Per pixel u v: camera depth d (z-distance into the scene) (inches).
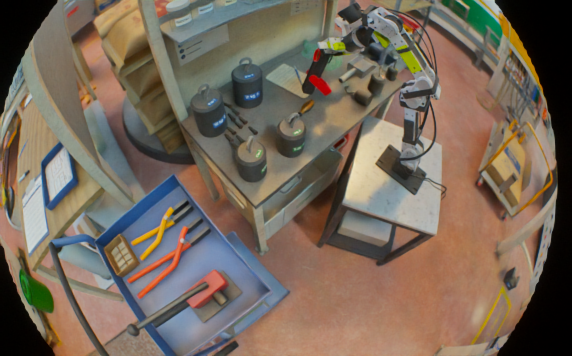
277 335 50.12
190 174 67.82
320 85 35.53
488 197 64.81
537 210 60.76
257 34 38.18
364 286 55.01
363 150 41.01
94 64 96.49
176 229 28.66
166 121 63.78
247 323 48.36
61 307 46.45
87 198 26.83
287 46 45.37
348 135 62.34
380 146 41.45
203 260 27.15
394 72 41.50
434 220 35.48
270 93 40.94
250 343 49.11
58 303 46.80
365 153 40.76
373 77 39.23
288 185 66.43
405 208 36.49
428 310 50.80
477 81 94.38
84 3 83.22
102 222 37.66
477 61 98.93
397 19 21.62
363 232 50.95
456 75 93.44
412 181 38.12
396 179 38.31
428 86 24.12
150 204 29.20
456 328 46.76
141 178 67.18
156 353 45.84
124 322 48.80
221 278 23.58
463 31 99.65
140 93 46.68
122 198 32.03
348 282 55.60
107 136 64.45
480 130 78.10
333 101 40.37
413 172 36.08
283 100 40.25
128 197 33.32
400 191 37.77
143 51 45.44
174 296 25.11
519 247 54.90
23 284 32.06
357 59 44.48
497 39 116.07
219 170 37.50
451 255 57.13
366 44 25.81
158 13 40.04
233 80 35.14
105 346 43.95
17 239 53.15
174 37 23.43
